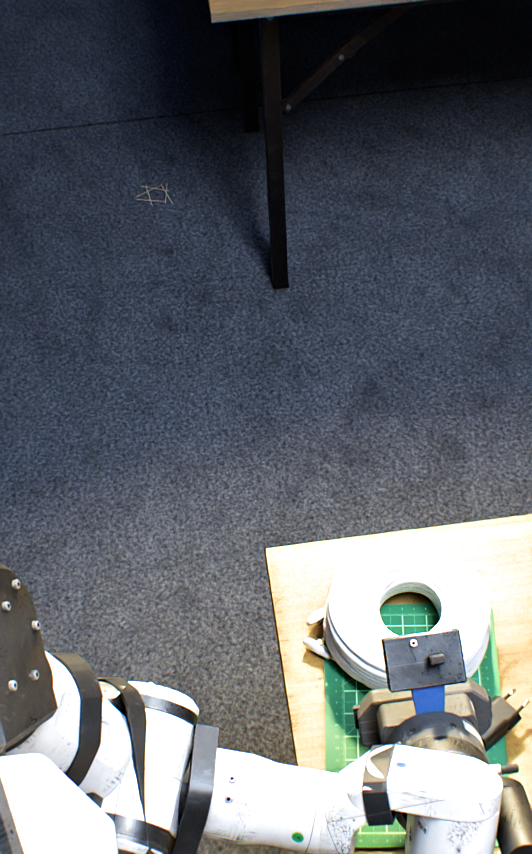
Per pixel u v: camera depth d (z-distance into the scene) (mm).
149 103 3209
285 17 3391
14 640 922
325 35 3342
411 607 1535
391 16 2384
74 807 847
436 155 3065
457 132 3110
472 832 1094
